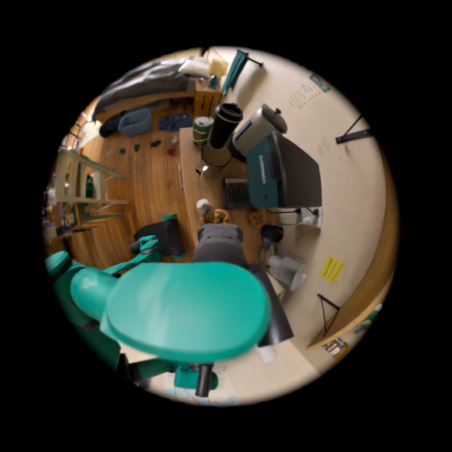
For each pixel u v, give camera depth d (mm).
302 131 178
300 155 98
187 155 280
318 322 171
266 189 134
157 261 557
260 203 157
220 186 343
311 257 309
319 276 254
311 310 246
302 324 267
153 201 990
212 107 639
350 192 109
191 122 849
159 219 1059
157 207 1022
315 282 270
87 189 272
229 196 333
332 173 154
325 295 198
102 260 776
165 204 1049
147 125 579
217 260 93
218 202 353
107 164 577
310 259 315
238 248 121
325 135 104
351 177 89
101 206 684
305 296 313
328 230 222
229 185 325
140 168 826
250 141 229
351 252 122
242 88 232
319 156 174
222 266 61
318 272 263
